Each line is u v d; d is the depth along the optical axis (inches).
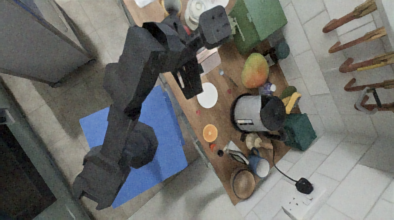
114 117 9.99
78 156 53.95
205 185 42.72
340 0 19.32
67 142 53.26
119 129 10.35
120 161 12.83
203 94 28.14
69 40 39.76
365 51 19.59
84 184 13.03
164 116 31.86
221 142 29.04
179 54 8.95
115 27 57.73
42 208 38.36
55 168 51.88
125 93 8.58
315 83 27.70
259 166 29.92
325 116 29.17
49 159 51.51
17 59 34.72
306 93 30.40
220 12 9.27
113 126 10.58
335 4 19.93
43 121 51.75
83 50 46.23
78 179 12.93
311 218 19.55
